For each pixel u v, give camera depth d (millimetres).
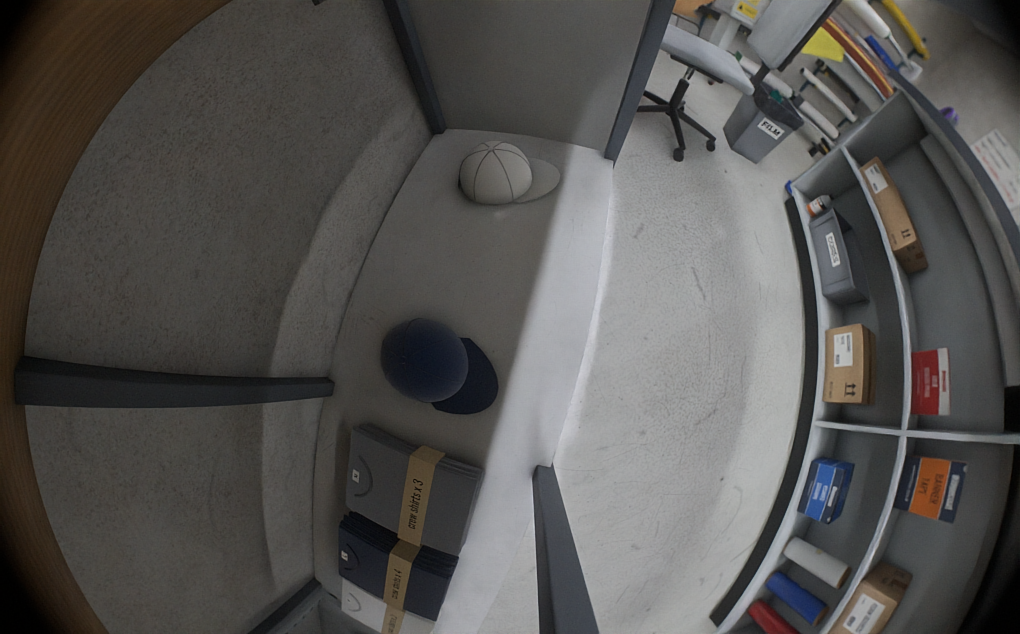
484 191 538
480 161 495
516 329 503
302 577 278
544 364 483
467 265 543
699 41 415
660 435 563
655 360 619
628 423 582
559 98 547
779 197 750
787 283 639
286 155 268
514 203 578
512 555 371
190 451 125
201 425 161
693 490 499
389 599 259
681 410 576
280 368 364
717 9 821
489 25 356
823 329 466
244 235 240
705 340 620
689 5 539
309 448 447
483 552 375
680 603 338
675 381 599
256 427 287
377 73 364
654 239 709
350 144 406
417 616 263
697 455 531
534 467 431
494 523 398
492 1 288
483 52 439
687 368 605
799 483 335
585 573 450
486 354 494
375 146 484
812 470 320
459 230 567
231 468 202
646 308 657
